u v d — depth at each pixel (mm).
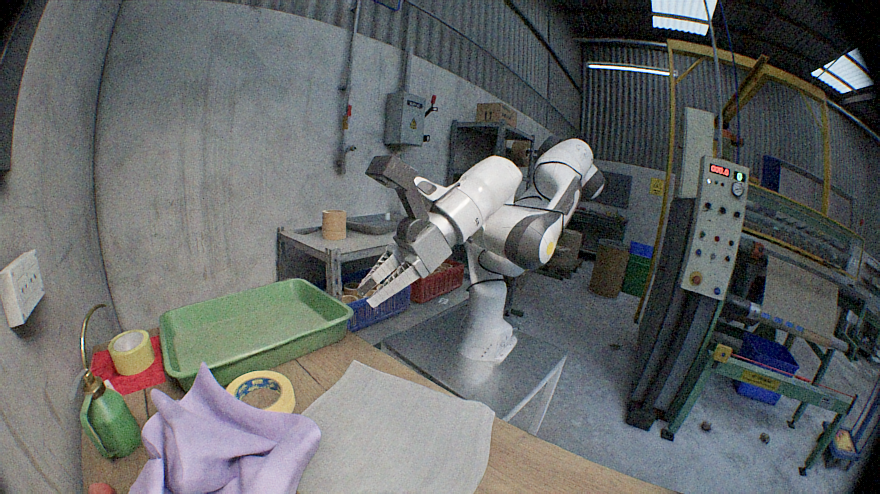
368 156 1538
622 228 4183
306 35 1029
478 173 476
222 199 1015
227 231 1068
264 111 1035
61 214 299
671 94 1880
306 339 530
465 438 382
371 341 1196
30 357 120
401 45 1473
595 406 1493
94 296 501
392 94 1471
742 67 1221
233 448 232
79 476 128
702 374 997
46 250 224
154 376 377
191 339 511
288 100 1099
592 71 4303
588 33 3943
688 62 2968
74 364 270
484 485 304
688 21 2158
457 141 2094
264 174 1131
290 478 224
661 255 1942
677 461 964
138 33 474
